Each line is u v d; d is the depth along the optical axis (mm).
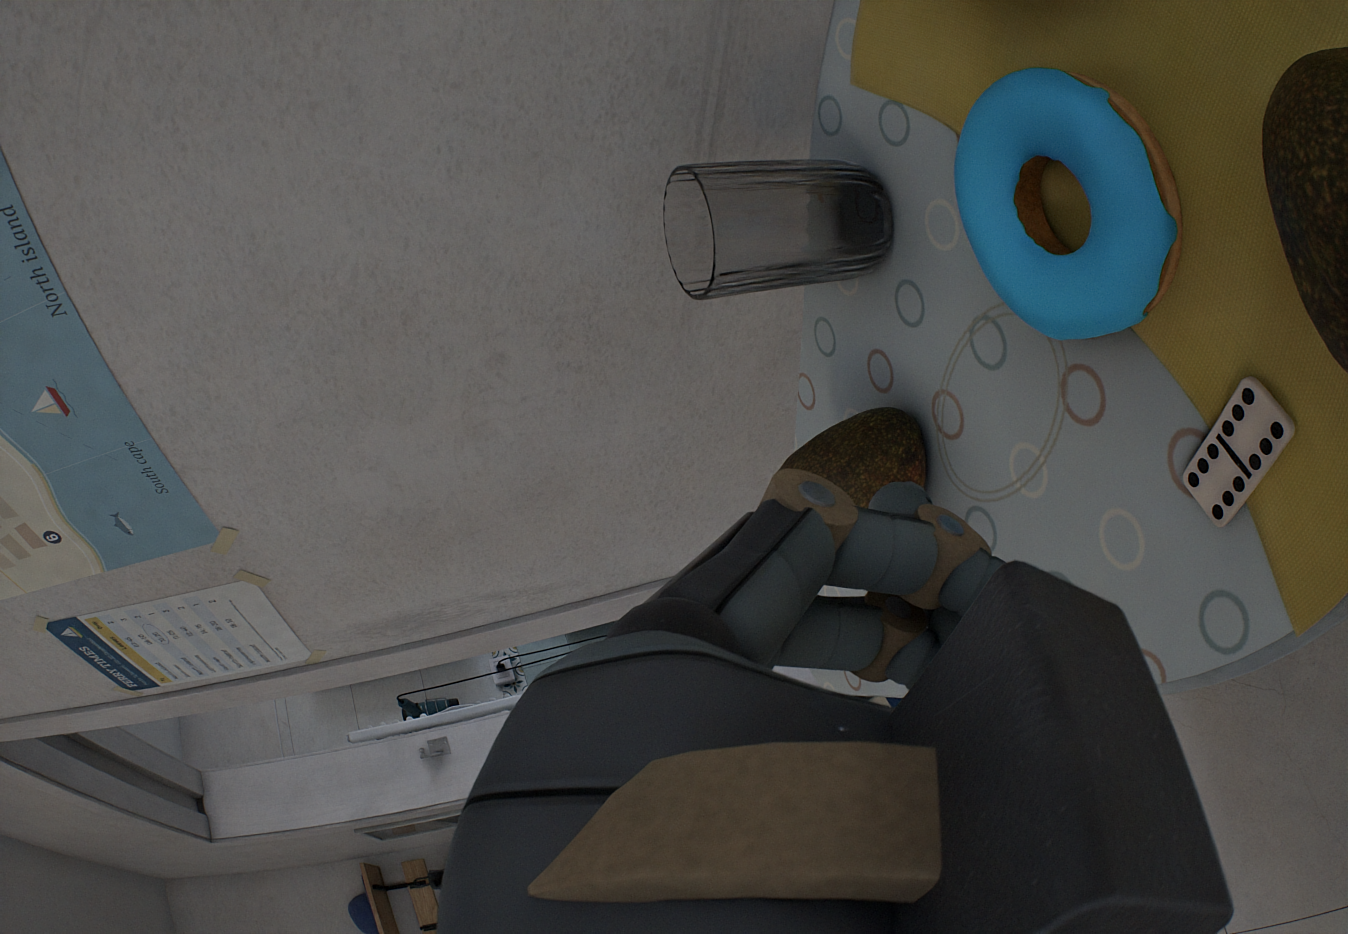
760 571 85
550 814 51
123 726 1813
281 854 1782
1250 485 161
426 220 388
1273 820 741
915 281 323
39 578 469
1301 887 642
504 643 880
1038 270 208
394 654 806
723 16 338
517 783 55
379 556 650
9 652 529
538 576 788
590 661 66
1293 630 151
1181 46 141
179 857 1572
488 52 315
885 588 113
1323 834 622
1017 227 216
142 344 361
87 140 242
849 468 328
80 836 1188
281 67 272
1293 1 94
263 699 797
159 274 330
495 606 813
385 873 2102
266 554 582
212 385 414
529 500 662
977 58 231
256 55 260
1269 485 157
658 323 532
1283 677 754
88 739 1032
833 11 311
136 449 421
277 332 406
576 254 452
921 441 337
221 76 259
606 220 437
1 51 172
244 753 2268
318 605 682
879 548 108
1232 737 861
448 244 409
